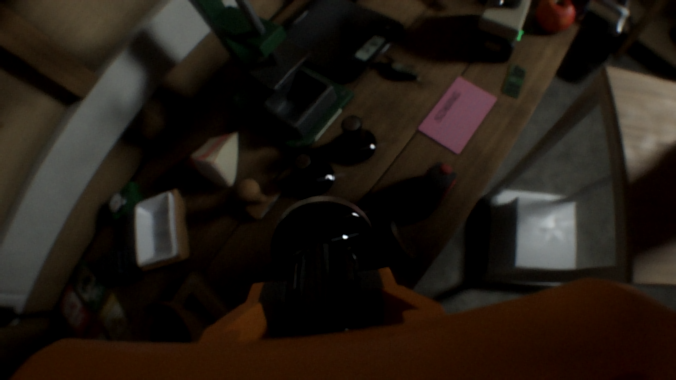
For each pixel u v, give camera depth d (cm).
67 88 32.9
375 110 47.7
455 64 47.7
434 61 48.5
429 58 48.8
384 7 53.8
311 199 15.4
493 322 7.1
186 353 6.8
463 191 41.9
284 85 46.4
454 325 7.2
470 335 6.8
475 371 5.7
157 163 52.9
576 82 132.9
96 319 46.6
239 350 7.0
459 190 42.1
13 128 30.3
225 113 52.9
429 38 50.0
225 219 47.0
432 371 5.9
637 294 6.3
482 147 43.2
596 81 43.8
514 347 6.1
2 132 28.9
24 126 31.8
